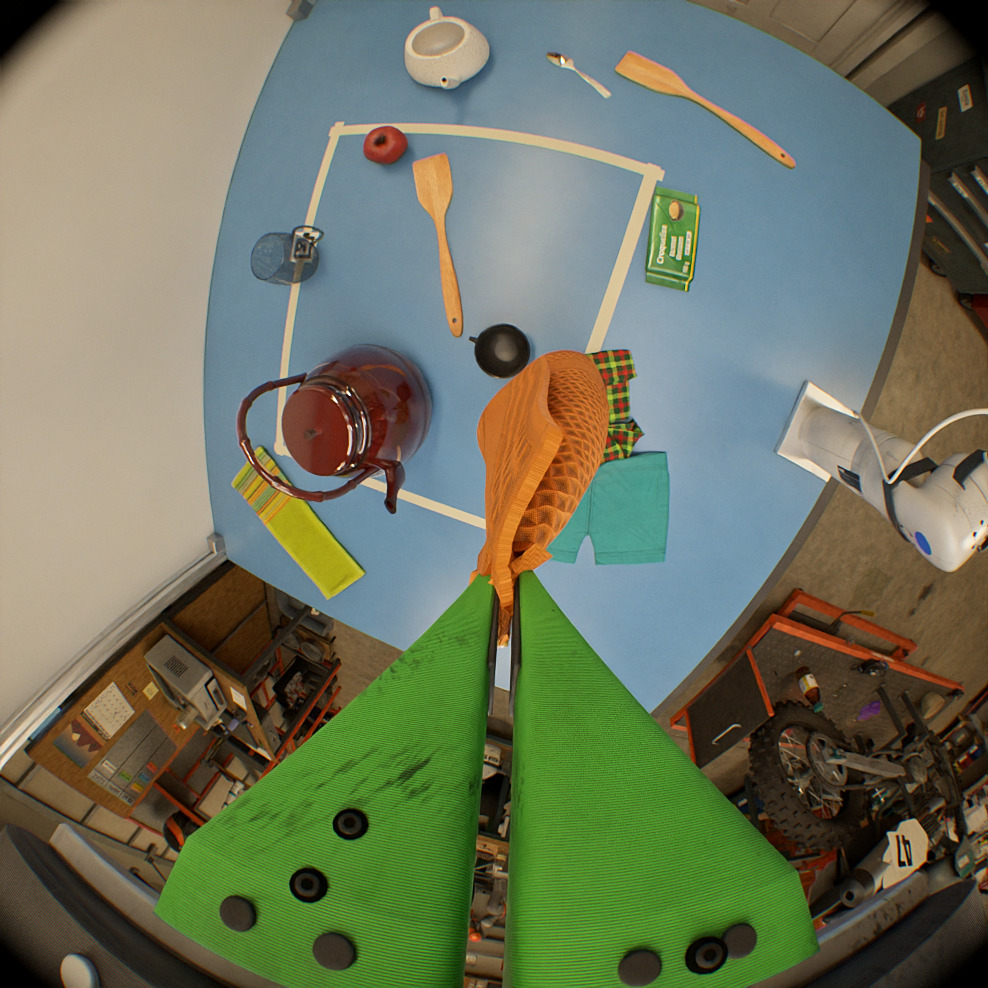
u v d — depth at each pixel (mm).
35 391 265
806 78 178
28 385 248
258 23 200
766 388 441
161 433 581
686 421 494
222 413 675
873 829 494
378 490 660
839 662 1017
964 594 1117
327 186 439
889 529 1189
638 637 674
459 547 673
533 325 488
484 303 488
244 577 1858
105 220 257
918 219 219
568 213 407
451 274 471
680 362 462
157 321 466
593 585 645
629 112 312
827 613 1395
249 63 268
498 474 113
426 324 518
